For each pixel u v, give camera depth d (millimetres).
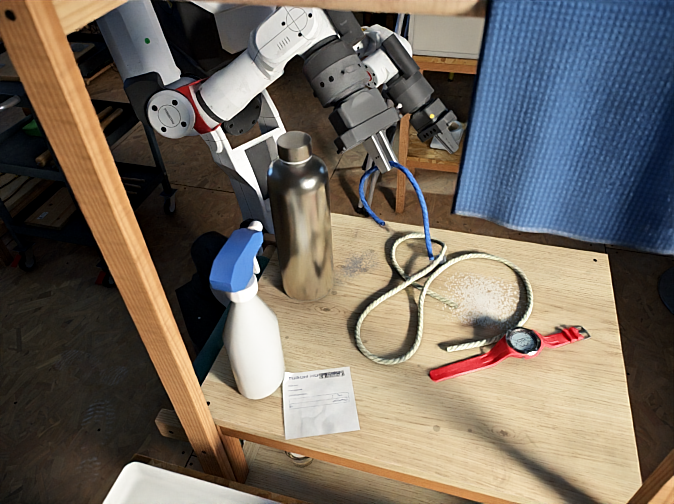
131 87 822
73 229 2008
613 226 367
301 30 760
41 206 2100
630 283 1969
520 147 347
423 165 2139
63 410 1646
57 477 1486
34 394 1694
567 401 660
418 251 878
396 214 2328
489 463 604
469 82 3301
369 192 2235
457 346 720
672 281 1947
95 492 1450
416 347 723
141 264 453
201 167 2670
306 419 653
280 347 661
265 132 1243
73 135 363
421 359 715
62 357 1801
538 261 851
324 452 637
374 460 615
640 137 320
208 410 641
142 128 2999
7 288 2063
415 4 311
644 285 1959
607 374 688
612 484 582
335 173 2588
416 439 629
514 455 610
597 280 815
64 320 1927
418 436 632
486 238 897
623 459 602
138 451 1536
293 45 768
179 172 2642
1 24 317
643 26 281
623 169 337
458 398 669
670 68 290
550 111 325
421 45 1827
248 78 825
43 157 1780
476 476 594
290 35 765
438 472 599
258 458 846
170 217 2368
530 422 641
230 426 662
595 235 374
